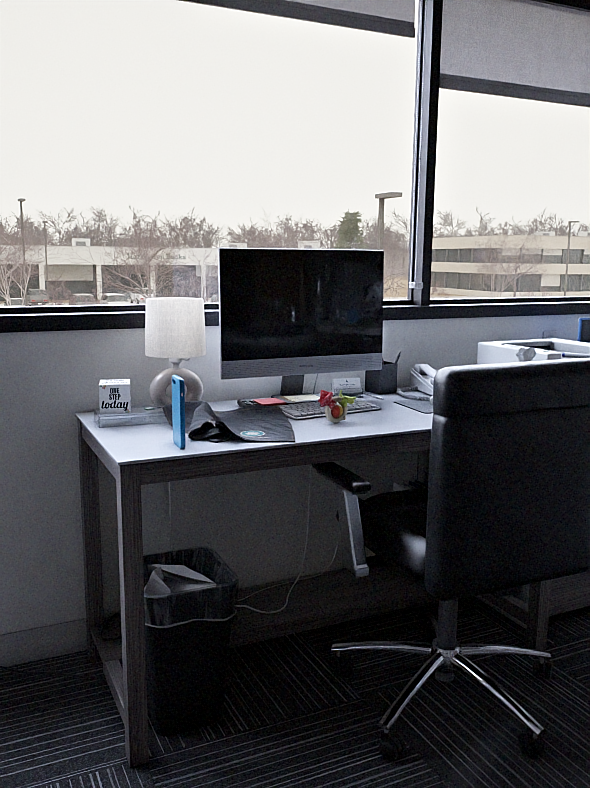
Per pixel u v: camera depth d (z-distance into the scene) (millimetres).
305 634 2365
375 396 2357
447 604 1963
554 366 1639
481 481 1591
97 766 1744
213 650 1846
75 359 2106
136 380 2192
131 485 1621
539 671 2102
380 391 2407
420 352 2614
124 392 1919
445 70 2515
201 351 2056
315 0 2277
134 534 1643
